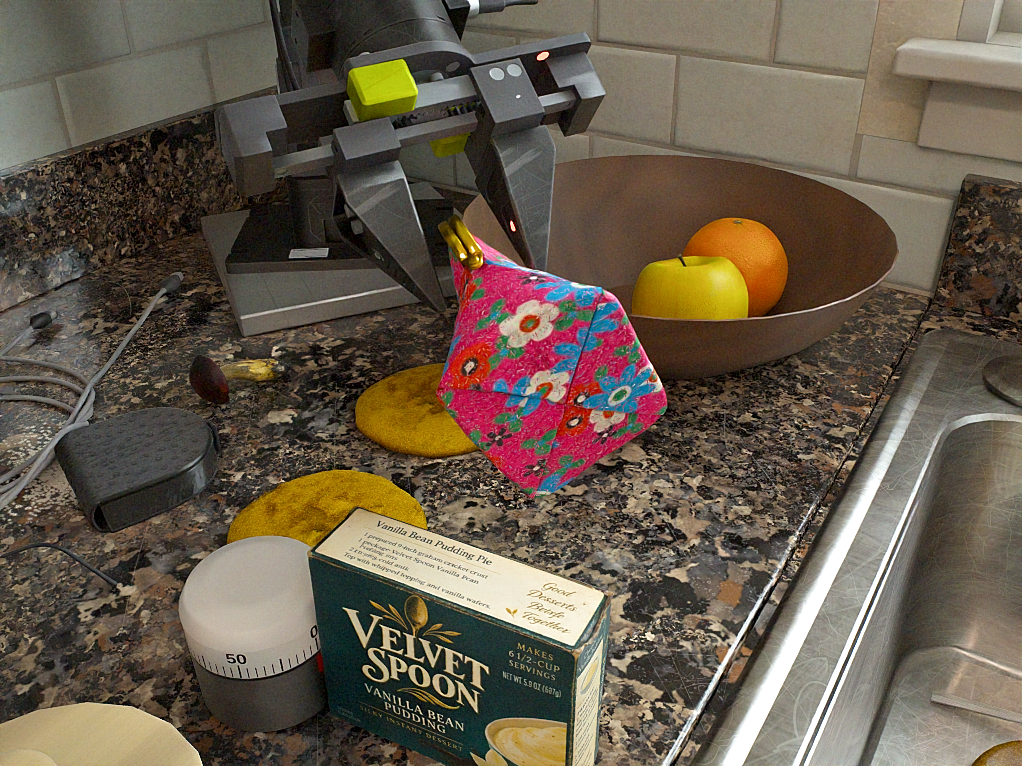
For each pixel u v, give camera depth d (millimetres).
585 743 334
